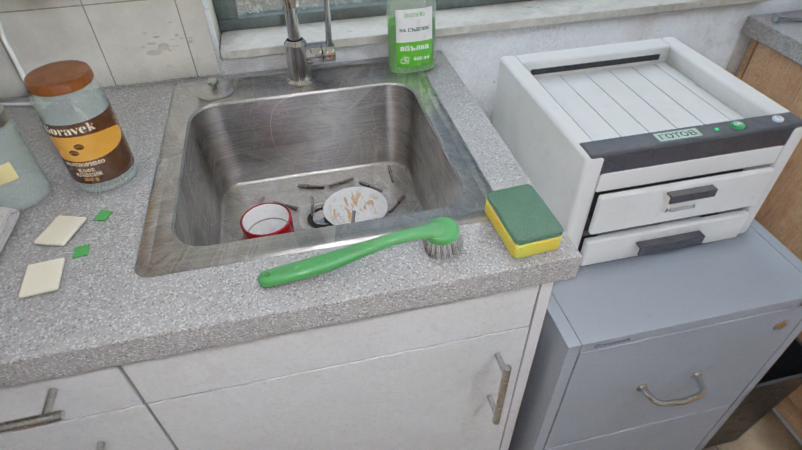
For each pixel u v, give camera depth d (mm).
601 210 783
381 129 1024
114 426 711
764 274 866
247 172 1016
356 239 653
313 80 970
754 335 879
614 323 797
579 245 908
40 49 908
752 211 891
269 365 698
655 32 1168
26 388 621
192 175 824
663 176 781
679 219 923
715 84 906
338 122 994
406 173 1044
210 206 894
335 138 1014
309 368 724
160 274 617
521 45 1115
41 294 598
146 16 912
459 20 1046
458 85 961
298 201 984
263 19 1028
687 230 865
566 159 782
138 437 742
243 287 600
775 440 1370
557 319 804
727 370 951
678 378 926
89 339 550
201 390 701
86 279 614
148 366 644
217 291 597
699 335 833
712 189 790
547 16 1054
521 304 736
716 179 797
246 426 786
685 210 828
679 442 1156
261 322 577
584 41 1143
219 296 591
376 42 1007
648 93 924
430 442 966
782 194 1222
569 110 885
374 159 1062
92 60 939
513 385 891
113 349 552
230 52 958
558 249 638
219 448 811
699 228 868
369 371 762
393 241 604
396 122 1014
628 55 991
